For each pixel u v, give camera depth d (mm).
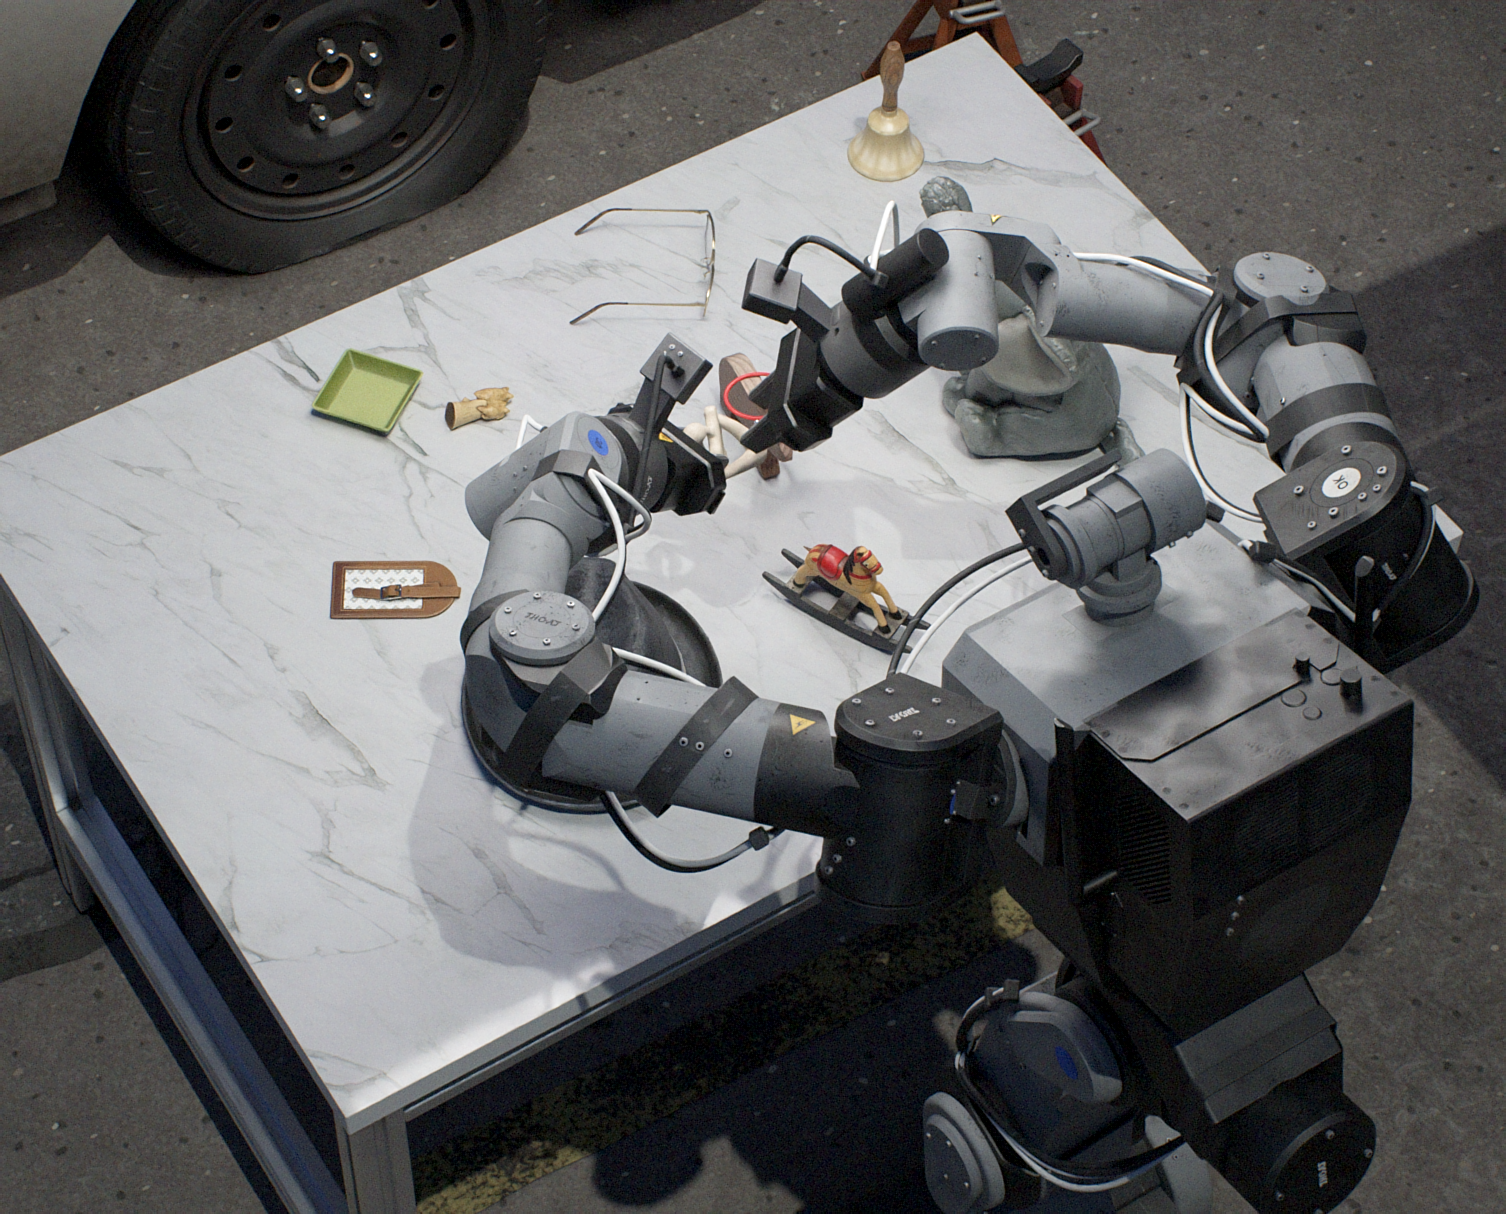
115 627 3227
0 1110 3750
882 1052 3804
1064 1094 2834
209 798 3108
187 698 3177
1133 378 3433
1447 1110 3770
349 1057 2944
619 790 2444
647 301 3491
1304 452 2617
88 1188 3693
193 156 4340
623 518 2726
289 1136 3481
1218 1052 2598
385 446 3368
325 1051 2948
